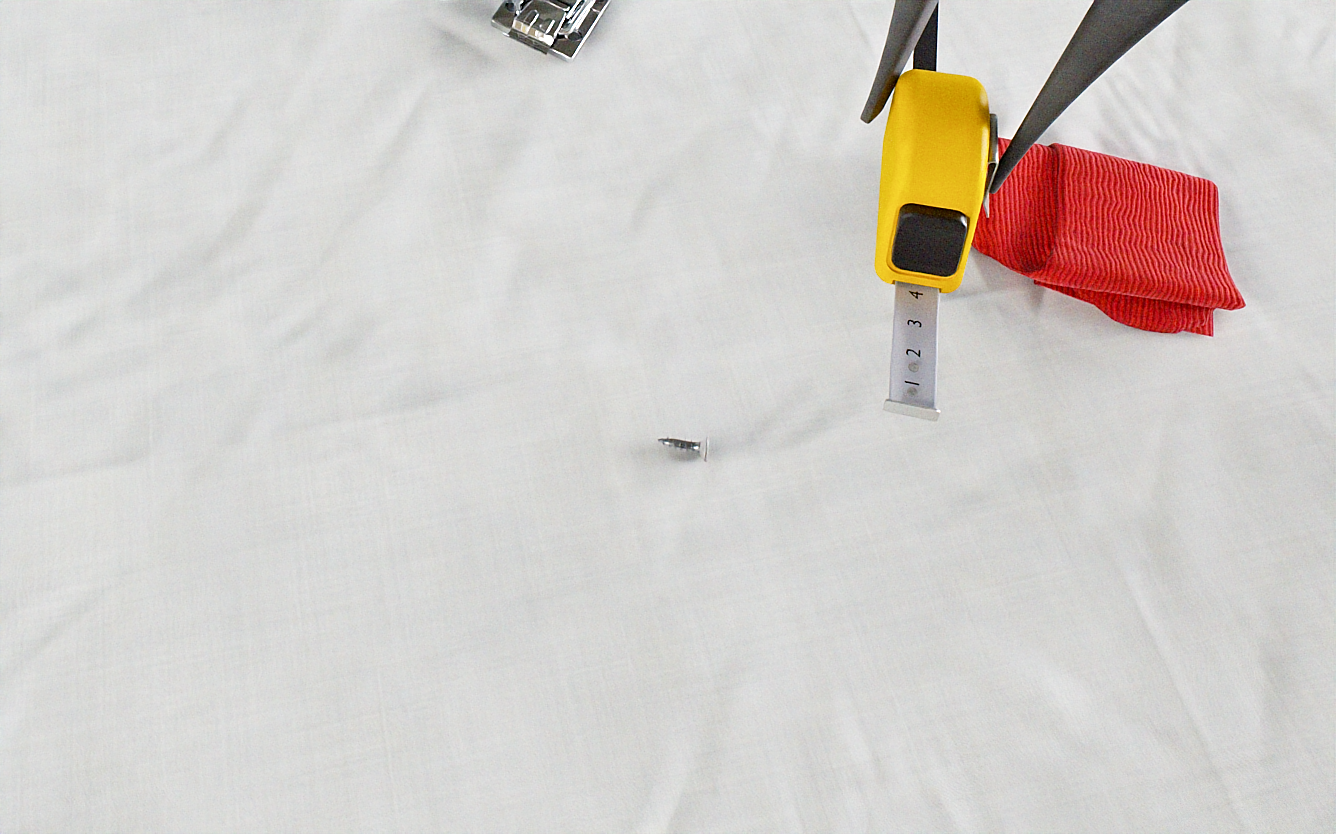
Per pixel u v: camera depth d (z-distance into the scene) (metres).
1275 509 0.495
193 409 0.512
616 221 0.568
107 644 0.458
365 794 0.431
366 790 0.431
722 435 0.509
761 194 0.578
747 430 0.510
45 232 0.559
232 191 0.574
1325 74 0.626
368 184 0.577
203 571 0.474
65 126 0.594
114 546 0.479
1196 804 0.433
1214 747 0.444
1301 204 0.580
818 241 0.564
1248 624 0.469
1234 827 0.429
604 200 0.574
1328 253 0.564
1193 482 0.501
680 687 0.453
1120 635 0.466
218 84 0.610
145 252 0.554
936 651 0.461
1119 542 0.486
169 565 0.475
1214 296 0.532
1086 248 0.547
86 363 0.523
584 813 0.428
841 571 0.478
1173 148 0.597
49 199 0.570
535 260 0.555
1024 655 0.461
